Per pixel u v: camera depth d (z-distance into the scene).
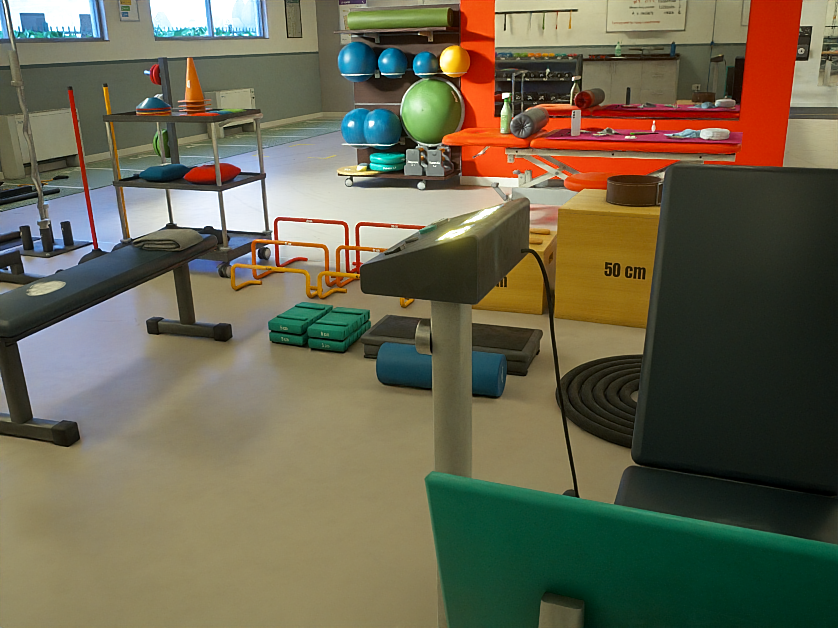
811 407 1.414
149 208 6.132
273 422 2.591
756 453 1.433
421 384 2.771
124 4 9.049
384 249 3.824
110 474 2.296
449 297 1.011
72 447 2.457
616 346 3.156
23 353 3.237
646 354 1.535
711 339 1.493
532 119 5.000
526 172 5.470
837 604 0.654
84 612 1.730
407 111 6.562
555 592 0.778
